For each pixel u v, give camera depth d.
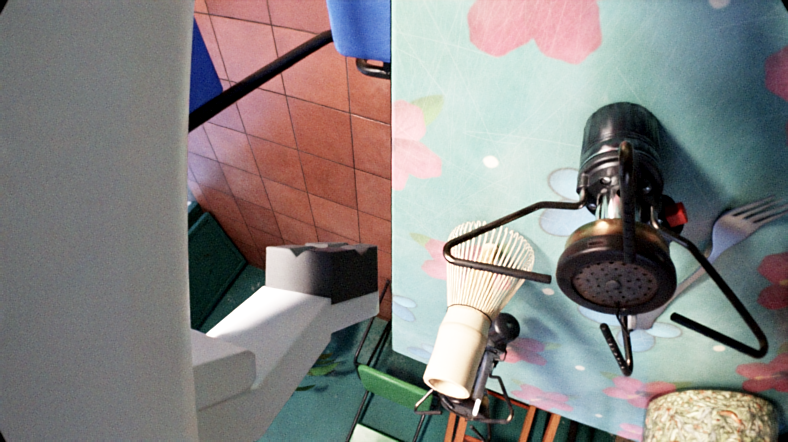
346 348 2.324
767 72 0.127
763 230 0.176
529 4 0.150
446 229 0.282
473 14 0.163
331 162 1.475
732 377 0.275
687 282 0.216
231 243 2.456
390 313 2.324
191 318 2.264
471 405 0.285
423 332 0.439
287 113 1.368
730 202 0.174
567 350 0.343
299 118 1.363
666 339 0.274
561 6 0.146
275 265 0.075
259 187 1.831
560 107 0.179
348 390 2.172
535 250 0.260
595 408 0.415
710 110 0.149
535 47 0.163
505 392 0.274
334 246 0.083
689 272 0.218
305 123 1.370
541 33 0.157
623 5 0.136
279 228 2.068
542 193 0.222
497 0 0.154
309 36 1.087
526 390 0.450
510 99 0.186
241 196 1.971
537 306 0.309
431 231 0.291
